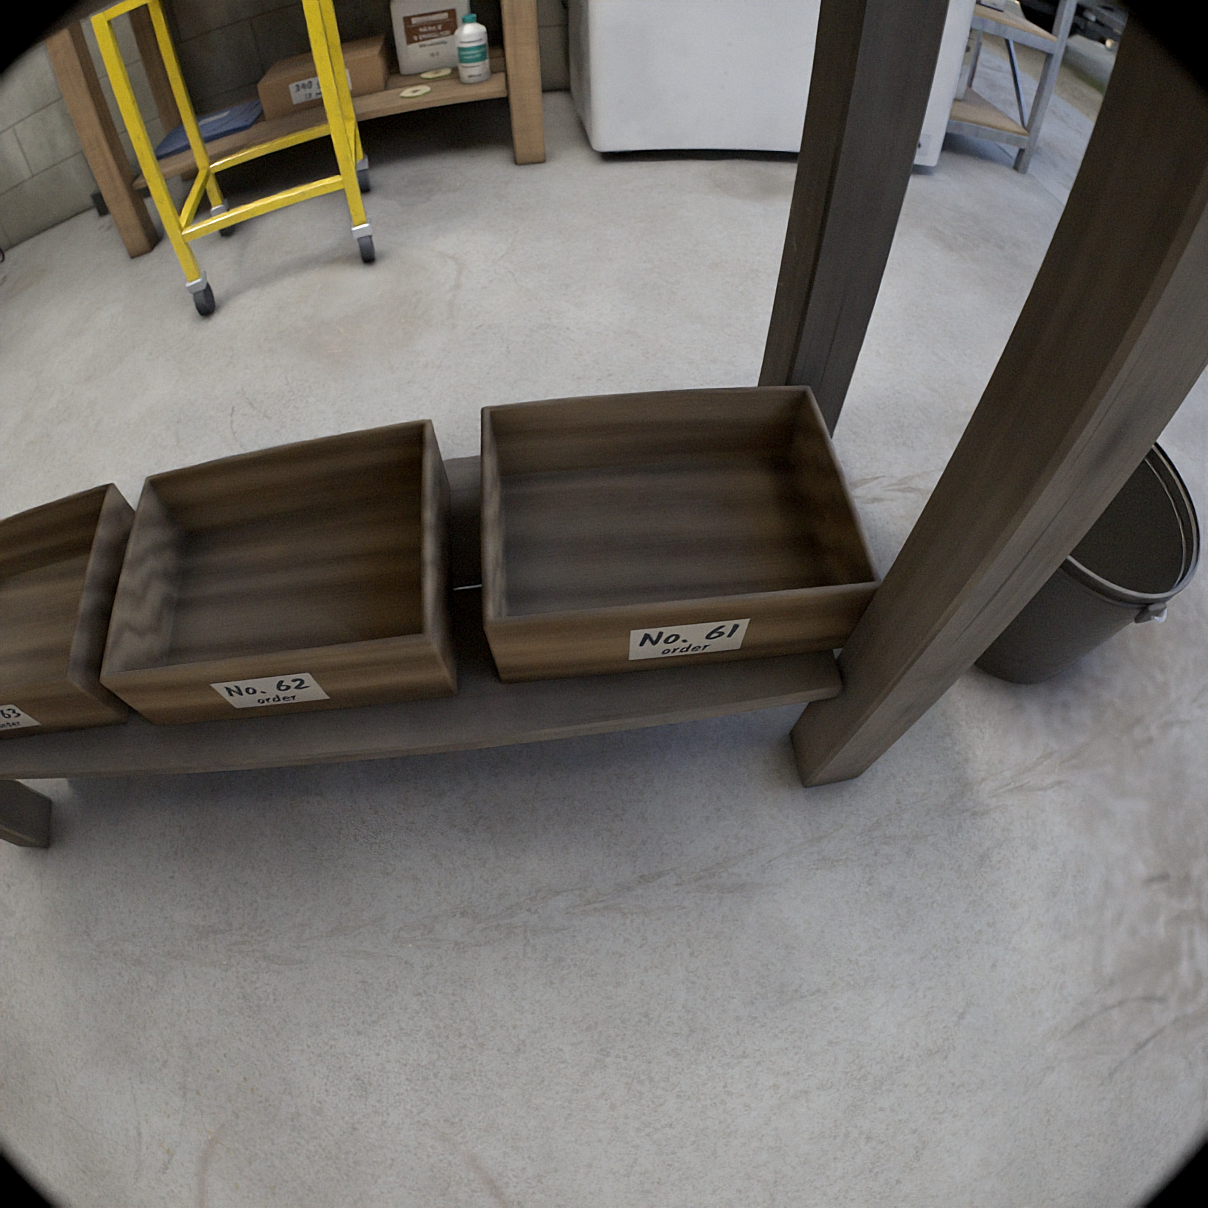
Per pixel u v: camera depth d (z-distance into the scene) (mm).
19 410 1113
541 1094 591
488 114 1614
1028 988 612
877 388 1039
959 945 646
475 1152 557
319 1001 632
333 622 612
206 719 567
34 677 584
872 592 517
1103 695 779
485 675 595
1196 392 1099
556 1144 564
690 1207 524
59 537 622
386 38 1342
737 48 1150
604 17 1070
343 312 1156
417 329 1118
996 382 313
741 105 1282
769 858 707
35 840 665
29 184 1432
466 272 1197
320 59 836
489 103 1663
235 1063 588
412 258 1232
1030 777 734
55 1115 514
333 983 642
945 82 1191
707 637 552
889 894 681
